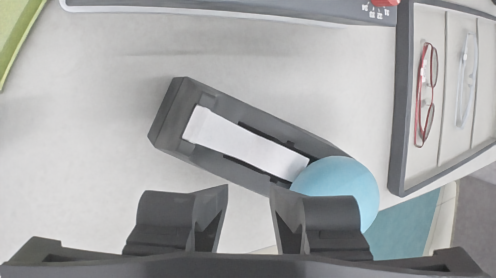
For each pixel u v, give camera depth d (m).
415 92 0.425
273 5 0.226
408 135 0.406
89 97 0.242
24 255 0.099
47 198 0.238
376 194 0.244
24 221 0.231
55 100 0.230
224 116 0.257
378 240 0.919
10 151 0.218
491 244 1.453
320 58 0.342
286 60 0.322
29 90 0.218
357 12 0.265
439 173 0.471
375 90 0.392
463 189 1.548
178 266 0.086
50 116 0.230
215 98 0.219
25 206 0.230
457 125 0.506
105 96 0.248
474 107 0.530
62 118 0.235
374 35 0.375
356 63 0.369
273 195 0.190
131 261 0.087
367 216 0.236
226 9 0.252
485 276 0.087
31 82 0.218
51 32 0.219
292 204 0.151
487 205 1.438
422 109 0.441
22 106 0.218
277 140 0.283
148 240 0.116
